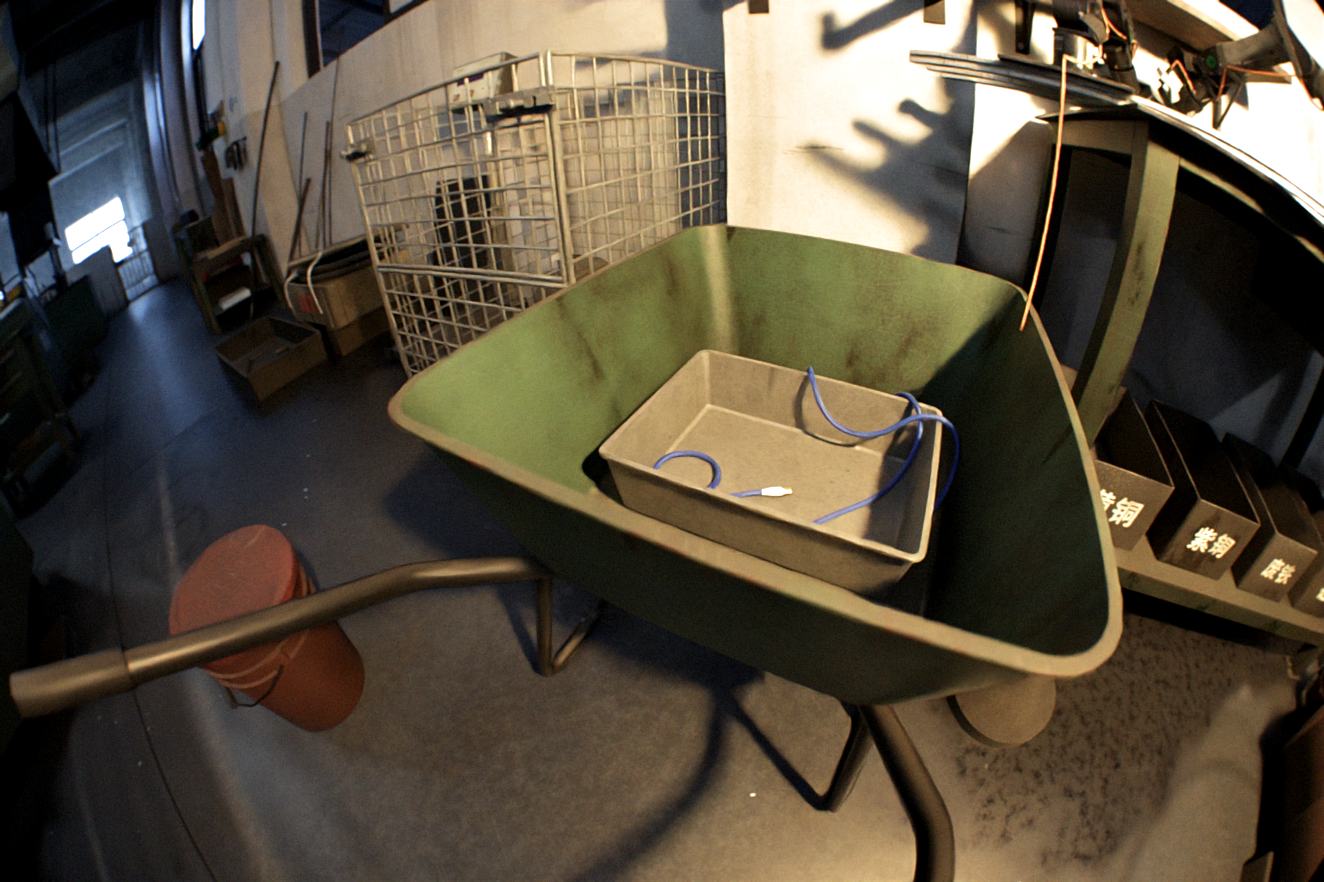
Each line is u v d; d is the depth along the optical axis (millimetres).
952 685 232
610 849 461
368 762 530
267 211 2223
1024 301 522
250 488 1038
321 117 1831
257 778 460
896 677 261
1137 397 847
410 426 340
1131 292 368
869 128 738
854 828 454
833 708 602
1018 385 453
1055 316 905
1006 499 375
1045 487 310
